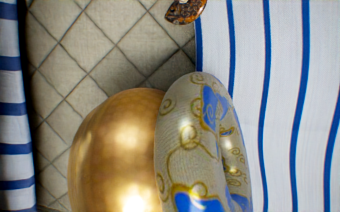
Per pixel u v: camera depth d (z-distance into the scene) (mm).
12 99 224
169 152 98
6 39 204
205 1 170
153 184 117
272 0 171
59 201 321
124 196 113
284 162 209
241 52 188
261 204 229
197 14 175
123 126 125
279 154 208
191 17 177
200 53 196
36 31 239
